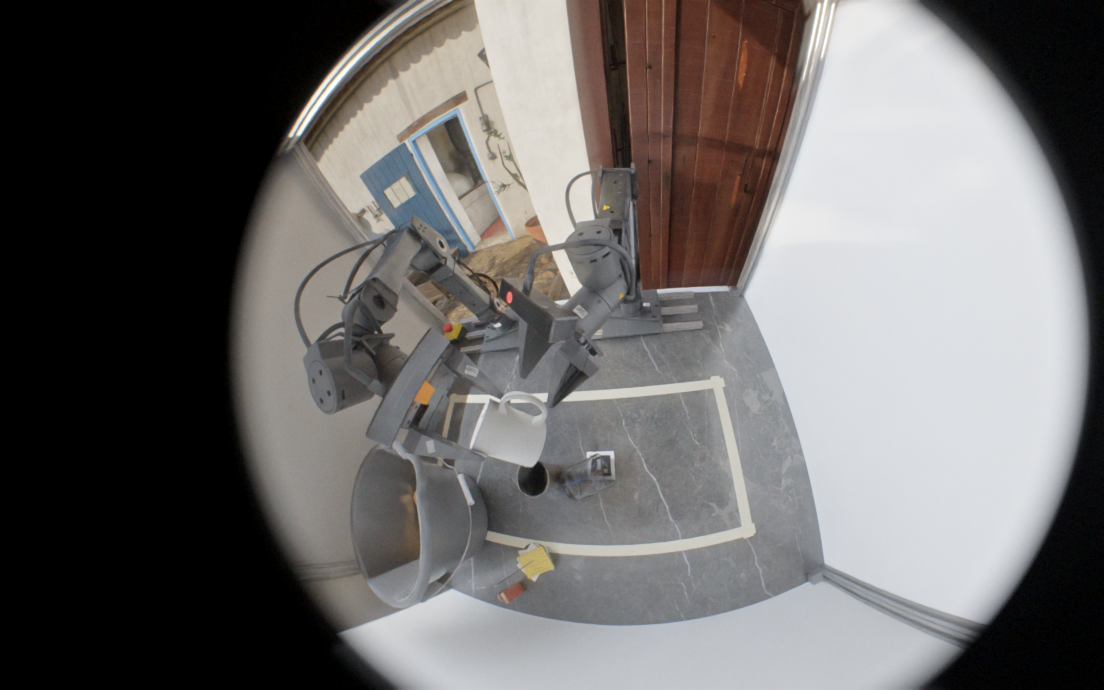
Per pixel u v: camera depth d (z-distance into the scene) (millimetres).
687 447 461
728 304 705
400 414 100
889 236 183
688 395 532
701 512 379
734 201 926
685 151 685
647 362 583
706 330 644
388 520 166
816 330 391
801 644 102
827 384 365
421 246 226
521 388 533
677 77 411
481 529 284
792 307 468
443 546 168
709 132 614
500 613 185
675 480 420
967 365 95
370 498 150
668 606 256
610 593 271
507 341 590
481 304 457
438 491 225
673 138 630
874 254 219
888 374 220
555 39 249
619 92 907
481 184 2569
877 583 128
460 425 456
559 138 620
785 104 468
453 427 450
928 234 123
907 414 181
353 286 228
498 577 252
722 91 458
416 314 484
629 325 620
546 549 306
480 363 573
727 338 628
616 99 764
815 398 404
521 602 226
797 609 184
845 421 310
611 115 591
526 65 307
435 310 561
